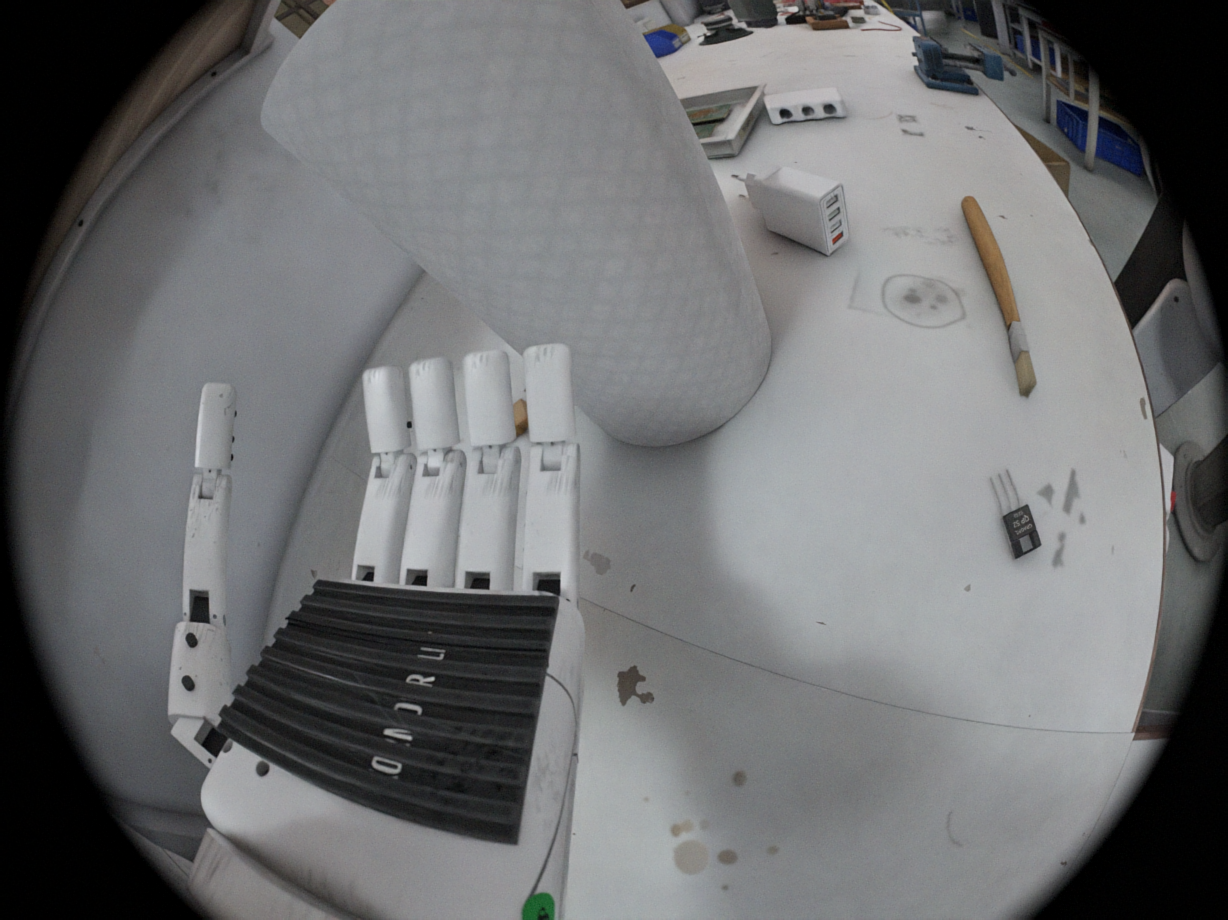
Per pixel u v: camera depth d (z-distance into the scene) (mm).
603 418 205
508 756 52
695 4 1021
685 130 103
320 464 477
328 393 493
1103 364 97
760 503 181
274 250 364
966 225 169
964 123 191
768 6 505
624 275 122
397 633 76
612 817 145
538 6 51
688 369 166
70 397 134
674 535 195
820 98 260
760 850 110
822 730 126
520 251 107
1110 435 89
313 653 68
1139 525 67
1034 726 73
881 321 182
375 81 52
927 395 156
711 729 148
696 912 102
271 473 433
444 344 400
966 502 131
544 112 74
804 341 201
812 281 213
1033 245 136
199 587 70
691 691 160
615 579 201
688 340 154
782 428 190
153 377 255
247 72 184
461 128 71
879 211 207
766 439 192
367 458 393
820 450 176
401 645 74
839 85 300
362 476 384
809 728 129
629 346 148
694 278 135
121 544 222
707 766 140
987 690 95
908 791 94
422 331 451
